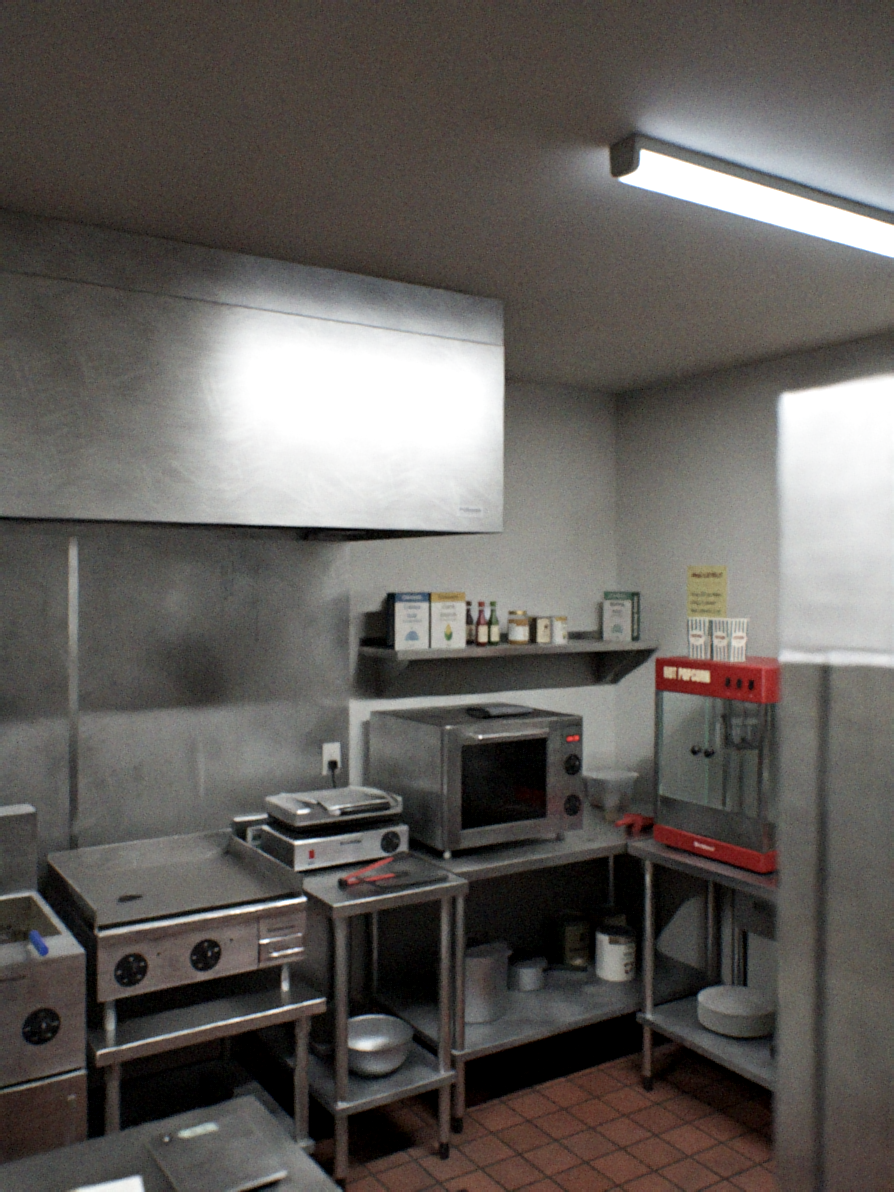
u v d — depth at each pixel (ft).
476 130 6.417
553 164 6.939
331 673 12.962
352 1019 11.389
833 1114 2.831
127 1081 11.670
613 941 13.495
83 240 8.121
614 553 15.468
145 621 11.701
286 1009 9.834
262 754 12.483
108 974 9.219
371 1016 11.470
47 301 7.975
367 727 13.268
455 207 7.748
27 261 7.902
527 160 6.874
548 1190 10.444
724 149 6.687
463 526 10.065
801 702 2.921
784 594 2.960
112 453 8.256
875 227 7.749
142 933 9.337
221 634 12.184
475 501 10.136
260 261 8.913
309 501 9.183
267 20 5.161
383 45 5.398
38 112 6.190
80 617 11.318
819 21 5.152
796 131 6.415
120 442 8.289
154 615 11.755
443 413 9.922
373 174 7.121
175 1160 5.551
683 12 5.074
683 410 14.325
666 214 7.880
